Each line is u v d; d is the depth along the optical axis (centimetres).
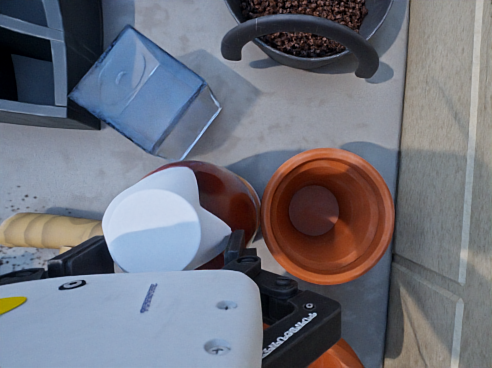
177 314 7.7
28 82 30.6
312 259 27.1
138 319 7.3
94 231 28.8
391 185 35.8
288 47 32.2
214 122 33.3
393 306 35.5
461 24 26.3
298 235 31.8
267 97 34.0
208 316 7.8
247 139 33.7
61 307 7.8
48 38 26.5
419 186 31.6
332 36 24.3
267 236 23.9
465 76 25.2
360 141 35.4
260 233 33.8
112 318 7.3
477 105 24.0
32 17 30.8
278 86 34.2
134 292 8.8
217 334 7.1
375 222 27.3
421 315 29.1
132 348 6.2
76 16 28.2
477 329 21.5
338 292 34.9
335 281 24.6
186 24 33.0
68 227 28.5
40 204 30.9
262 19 23.0
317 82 34.8
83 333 6.7
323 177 30.5
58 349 6.2
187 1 33.0
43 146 31.0
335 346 21.0
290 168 24.3
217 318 7.8
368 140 35.5
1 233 27.8
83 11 29.1
